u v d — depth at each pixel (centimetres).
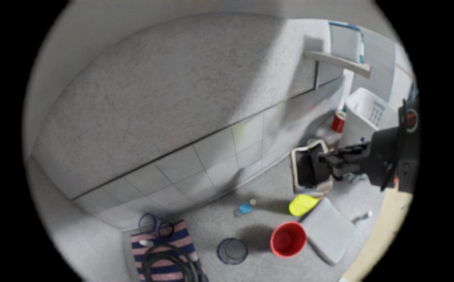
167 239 32.1
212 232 34.1
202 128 26.5
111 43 9.1
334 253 13.3
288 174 45.5
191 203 39.8
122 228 32.5
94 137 15.6
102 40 6.5
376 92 44.3
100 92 13.1
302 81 33.2
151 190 28.2
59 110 8.1
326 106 52.1
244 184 47.1
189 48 16.9
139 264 21.1
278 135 40.4
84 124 13.3
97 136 15.9
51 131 7.3
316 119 52.0
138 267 19.8
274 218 33.7
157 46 14.5
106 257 13.6
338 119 50.1
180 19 13.3
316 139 53.1
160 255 26.4
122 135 18.9
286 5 10.0
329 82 41.6
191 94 21.5
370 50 30.6
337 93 54.2
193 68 19.1
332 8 5.3
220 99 24.7
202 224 36.9
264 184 45.1
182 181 31.4
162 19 10.7
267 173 48.6
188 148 26.5
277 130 38.5
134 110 18.0
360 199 22.8
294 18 16.9
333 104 57.9
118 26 6.3
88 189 18.5
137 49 13.2
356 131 28.6
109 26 5.1
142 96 17.6
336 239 17.0
